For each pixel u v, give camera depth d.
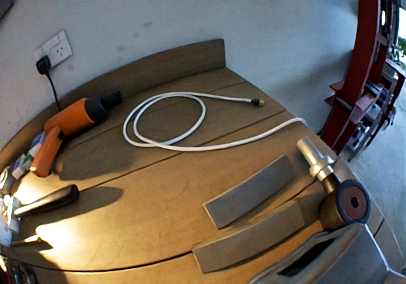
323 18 0.453
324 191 0.160
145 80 0.383
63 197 0.164
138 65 0.348
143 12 0.278
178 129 0.274
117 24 0.270
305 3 0.383
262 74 0.559
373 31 0.203
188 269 0.123
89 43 0.264
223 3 0.331
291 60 0.565
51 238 0.126
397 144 0.977
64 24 0.192
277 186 0.173
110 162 0.237
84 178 0.215
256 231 0.133
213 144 0.241
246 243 0.129
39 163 0.181
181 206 0.177
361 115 0.439
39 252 0.096
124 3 0.241
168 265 0.126
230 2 0.334
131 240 0.147
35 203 0.145
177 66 0.396
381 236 0.080
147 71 0.370
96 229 0.153
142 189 0.197
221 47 0.405
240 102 0.311
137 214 0.172
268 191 0.170
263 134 0.236
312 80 0.717
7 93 0.162
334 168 0.179
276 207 0.161
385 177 0.803
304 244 0.113
